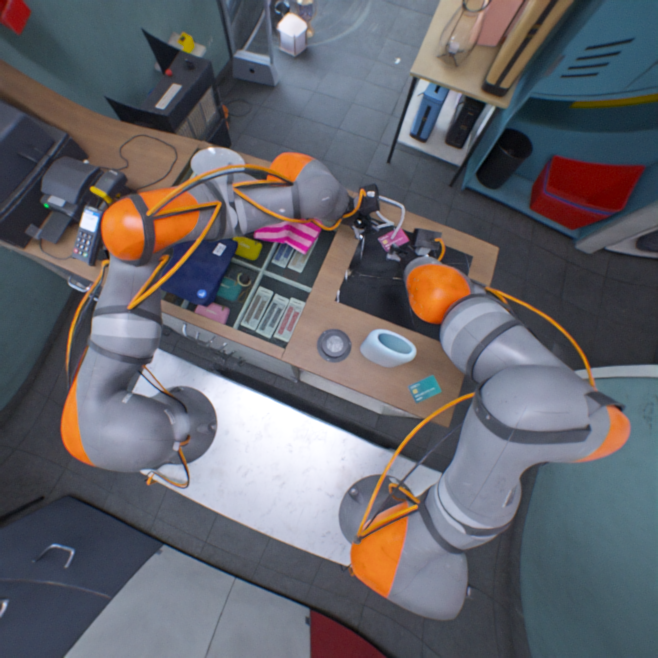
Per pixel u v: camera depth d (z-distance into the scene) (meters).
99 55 1.550
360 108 2.381
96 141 1.189
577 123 1.773
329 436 1.041
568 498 1.488
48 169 1.001
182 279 1.033
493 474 0.431
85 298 0.713
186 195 0.654
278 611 1.417
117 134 1.198
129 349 0.641
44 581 1.211
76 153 1.112
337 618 1.596
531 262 2.109
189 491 0.992
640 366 1.420
